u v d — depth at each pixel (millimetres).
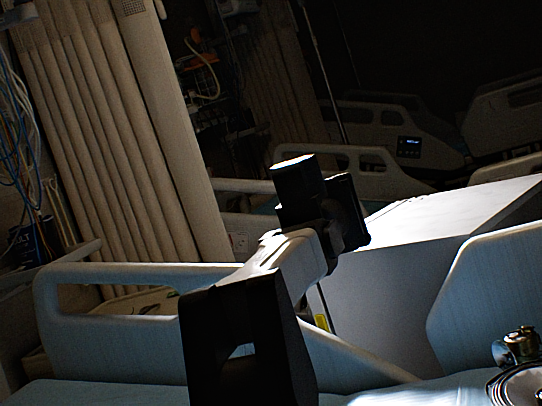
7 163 1976
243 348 1612
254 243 2613
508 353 1268
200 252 2446
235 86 4244
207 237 2406
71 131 2413
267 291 624
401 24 5969
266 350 613
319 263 806
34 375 2031
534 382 1156
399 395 1427
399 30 5982
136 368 1690
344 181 1001
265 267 691
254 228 2601
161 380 1680
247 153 4290
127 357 1690
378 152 3417
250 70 4206
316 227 824
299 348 638
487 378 1382
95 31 2351
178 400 1534
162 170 2391
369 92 5210
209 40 3992
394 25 5983
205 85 3607
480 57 5873
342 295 1731
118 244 2462
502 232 1437
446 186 4455
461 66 5922
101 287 2509
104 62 2358
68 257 1986
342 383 1573
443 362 1510
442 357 1508
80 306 2423
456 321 1485
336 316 1761
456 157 4202
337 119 3550
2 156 1940
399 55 6022
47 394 1604
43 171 2430
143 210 2420
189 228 2544
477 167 4273
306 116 4189
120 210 2444
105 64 2359
